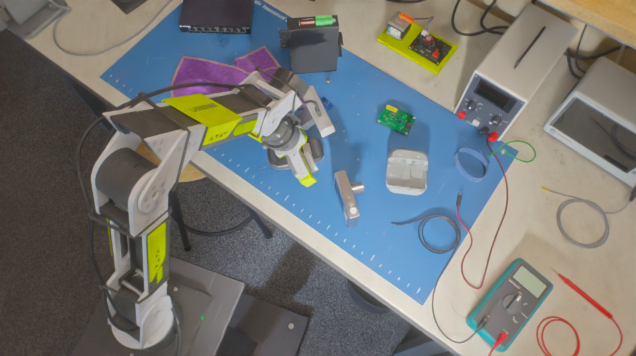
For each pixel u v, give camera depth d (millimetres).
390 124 982
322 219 906
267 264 1777
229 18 1062
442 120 997
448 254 881
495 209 920
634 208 925
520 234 901
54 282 1741
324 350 1657
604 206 925
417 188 924
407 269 869
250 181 936
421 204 921
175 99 576
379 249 884
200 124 546
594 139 899
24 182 1898
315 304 1720
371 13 1113
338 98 1015
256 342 1634
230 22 1058
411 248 885
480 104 917
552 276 869
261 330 1670
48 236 1810
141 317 669
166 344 777
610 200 931
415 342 1302
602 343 823
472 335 789
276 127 740
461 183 939
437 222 906
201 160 955
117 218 536
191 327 803
